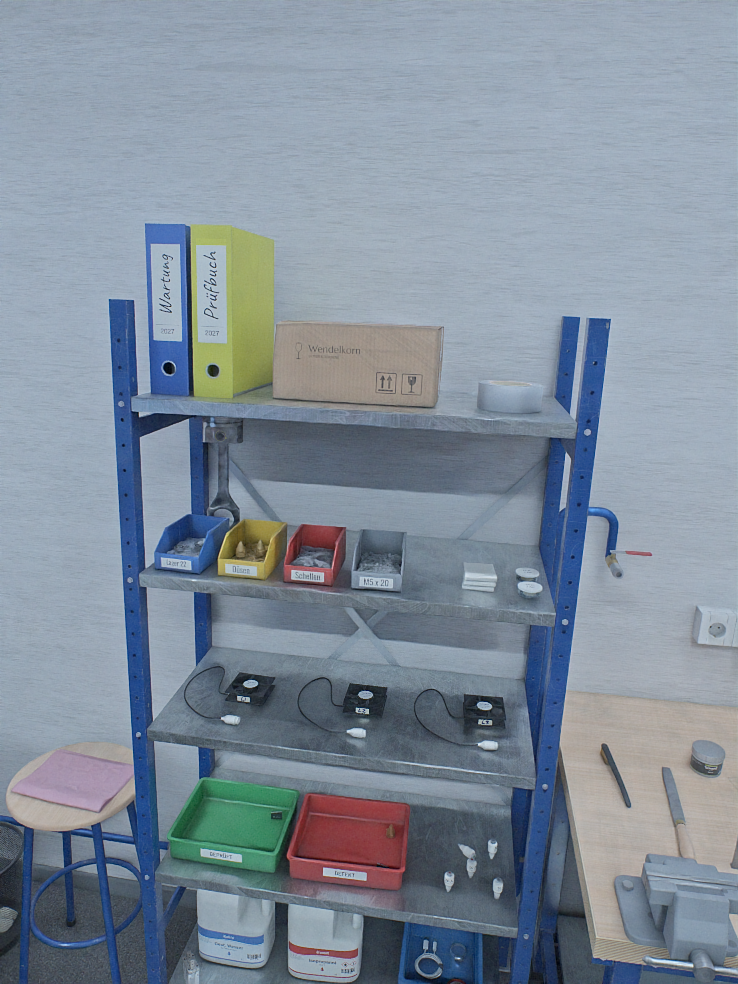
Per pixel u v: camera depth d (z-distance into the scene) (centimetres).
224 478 166.1
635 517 165.3
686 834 126.0
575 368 159.2
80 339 175.0
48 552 191.2
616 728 161.8
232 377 135.2
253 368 148.9
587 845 125.4
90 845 214.3
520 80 146.7
